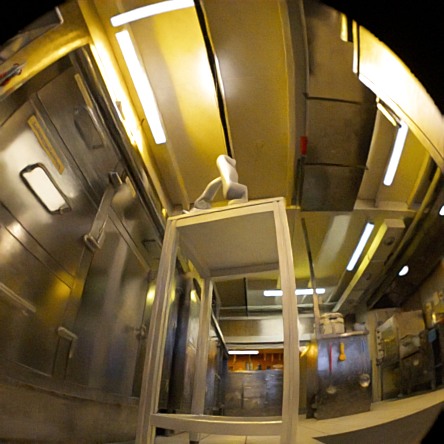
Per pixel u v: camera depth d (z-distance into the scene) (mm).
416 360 2535
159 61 1701
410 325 3273
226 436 1240
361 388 2012
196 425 585
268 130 2231
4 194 343
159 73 1808
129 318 814
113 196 735
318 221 3251
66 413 514
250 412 4187
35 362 400
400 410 1132
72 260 546
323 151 1951
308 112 1664
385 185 2314
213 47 1474
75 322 544
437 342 2248
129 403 750
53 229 483
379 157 2161
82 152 568
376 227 3137
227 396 4401
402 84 273
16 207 375
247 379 4491
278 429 507
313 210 2609
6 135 323
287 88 1798
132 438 824
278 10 1144
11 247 367
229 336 5693
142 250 938
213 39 1490
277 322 5605
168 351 1166
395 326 3374
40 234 443
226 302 5780
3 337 332
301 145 2000
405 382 2720
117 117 679
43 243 452
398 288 3859
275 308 5532
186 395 1243
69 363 502
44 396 455
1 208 339
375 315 4399
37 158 416
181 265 1356
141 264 926
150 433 622
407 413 883
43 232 452
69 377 493
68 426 507
